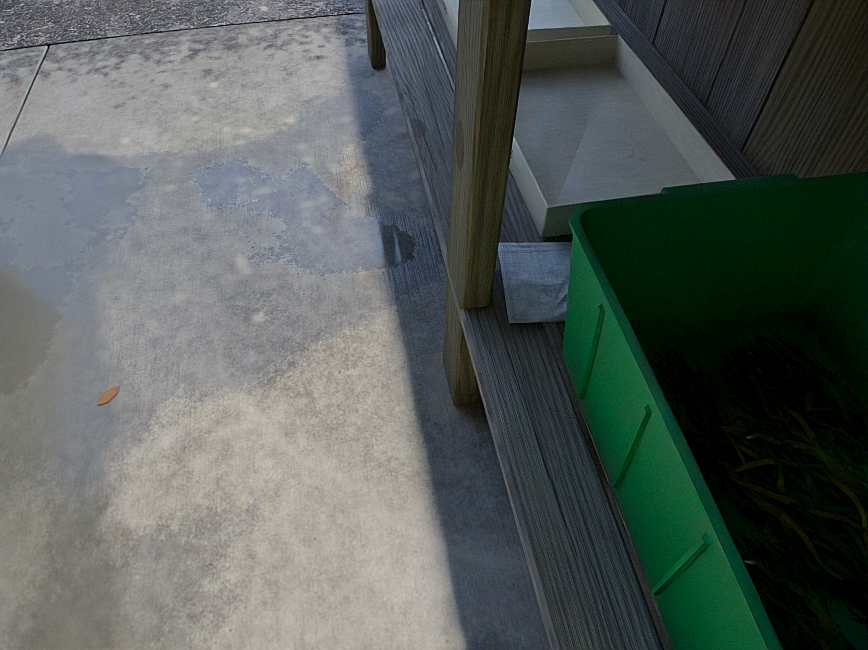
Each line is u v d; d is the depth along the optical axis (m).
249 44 1.595
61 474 0.843
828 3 0.787
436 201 0.851
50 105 1.417
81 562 0.768
